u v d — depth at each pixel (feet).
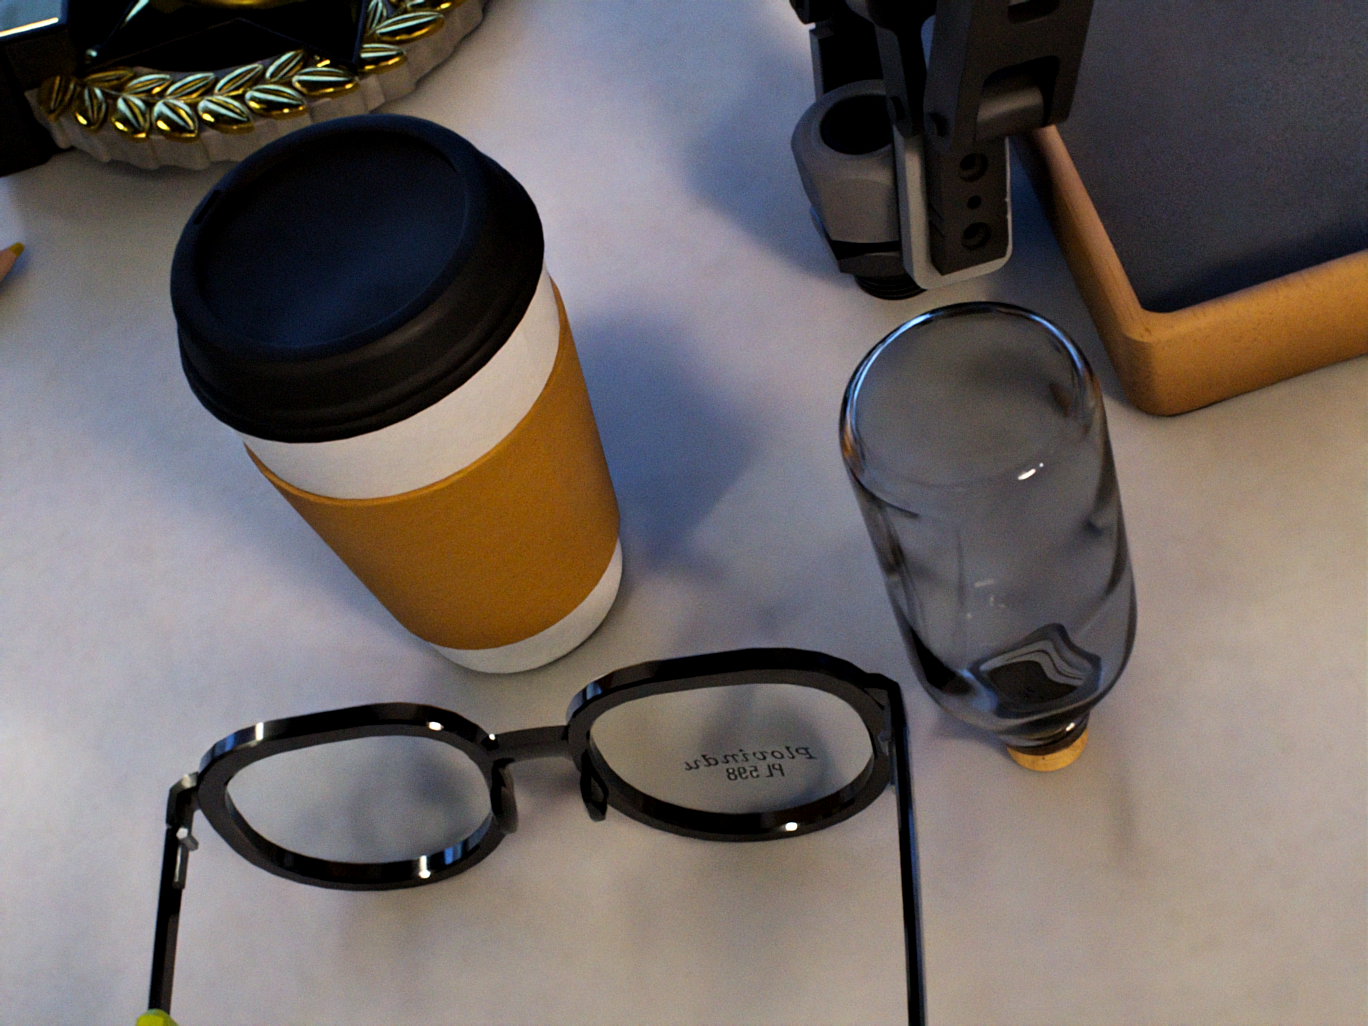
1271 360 1.410
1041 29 1.243
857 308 1.565
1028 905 1.275
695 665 1.227
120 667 1.547
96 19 1.895
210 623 1.549
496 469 1.259
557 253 1.670
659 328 1.601
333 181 1.252
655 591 1.469
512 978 1.331
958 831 1.314
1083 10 1.241
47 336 1.765
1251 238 1.481
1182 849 1.270
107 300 1.771
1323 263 1.374
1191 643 1.346
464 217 1.205
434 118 1.795
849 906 1.303
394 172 1.246
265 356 1.177
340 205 1.240
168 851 1.280
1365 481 1.379
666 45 1.775
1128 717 1.328
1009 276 1.548
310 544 1.567
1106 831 1.289
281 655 1.517
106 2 1.945
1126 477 1.427
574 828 1.381
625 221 1.671
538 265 1.224
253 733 1.275
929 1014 1.252
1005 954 1.261
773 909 1.315
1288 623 1.336
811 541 1.461
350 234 1.225
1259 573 1.361
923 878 1.302
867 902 1.302
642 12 1.806
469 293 1.183
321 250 1.223
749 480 1.502
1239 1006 1.206
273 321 1.200
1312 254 1.460
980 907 1.282
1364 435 1.399
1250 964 1.219
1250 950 1.224
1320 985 1.201
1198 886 1.254
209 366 1.201
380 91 1.789
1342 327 1.398
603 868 1.359
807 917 1.306
